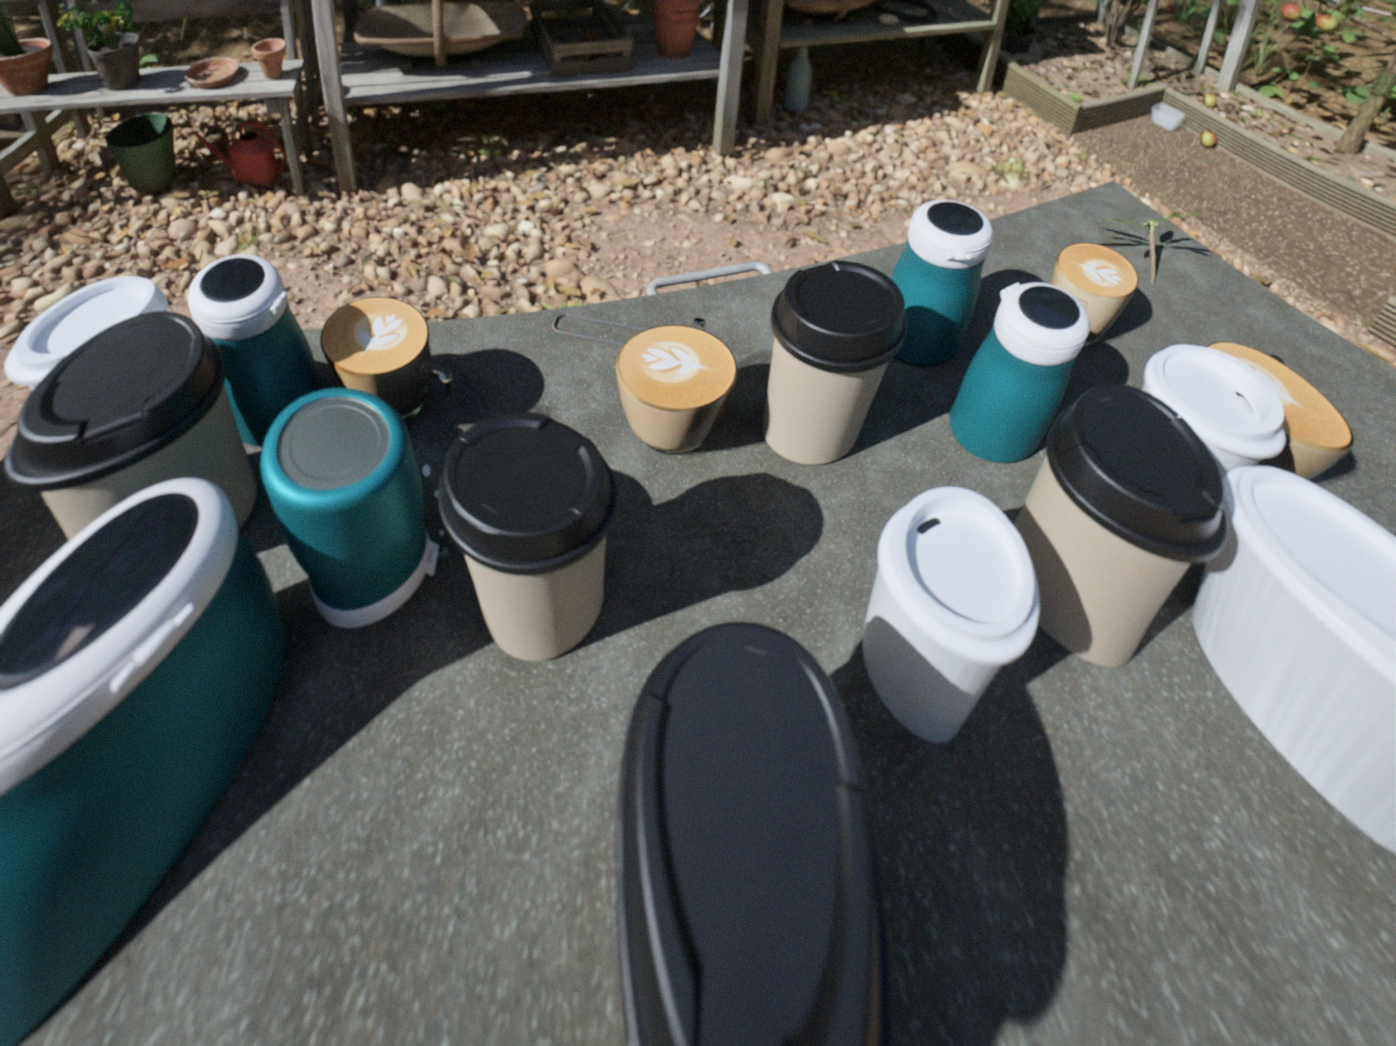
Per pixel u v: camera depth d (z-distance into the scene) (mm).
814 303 442
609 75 1904
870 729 305
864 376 424
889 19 2293
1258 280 1462
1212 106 2246
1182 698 332
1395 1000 290
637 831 190
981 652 258
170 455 313
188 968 263
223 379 345
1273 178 1928
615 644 331
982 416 450
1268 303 608
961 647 259
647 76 1914
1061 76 2479
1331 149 1977
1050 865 284
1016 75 2469
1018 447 442
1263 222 1706
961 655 259
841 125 2237
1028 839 288
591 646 329
